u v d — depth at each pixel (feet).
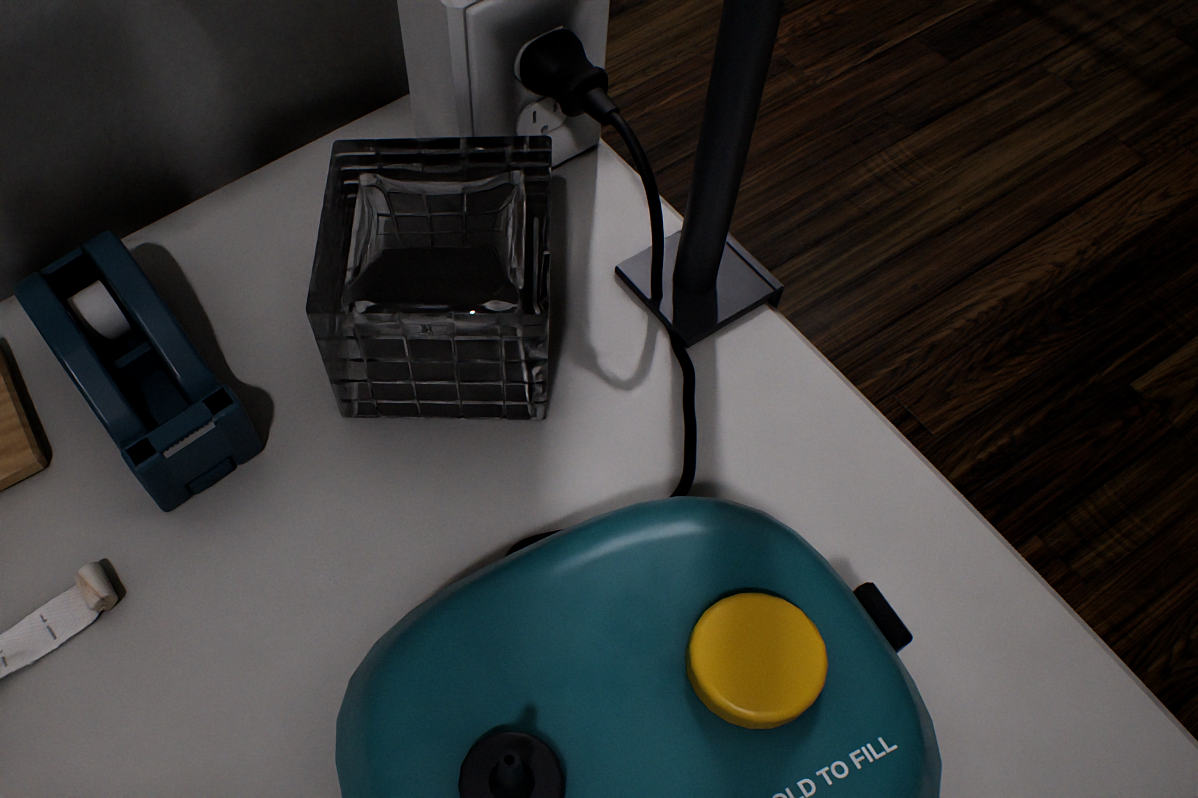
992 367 4.230
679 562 1.068
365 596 1.456
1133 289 4.339
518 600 1.067
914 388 4.223
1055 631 1.319
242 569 1.497
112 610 1.488
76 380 1.525
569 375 1.598
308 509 1.534
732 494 1.469
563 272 1.697
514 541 1.472
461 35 1.456
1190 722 3.447
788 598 1.035
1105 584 3.727
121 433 1.530
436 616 1.083
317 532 1.513
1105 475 3.937
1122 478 3.922
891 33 5.260
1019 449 4.035
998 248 4.521
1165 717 1.247
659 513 1.109
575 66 1.483
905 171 4.794
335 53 1.891
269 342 1.693
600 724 0.995
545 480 1.514
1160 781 1.211
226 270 1.780
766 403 1.535
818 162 4.876
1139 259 4.411
